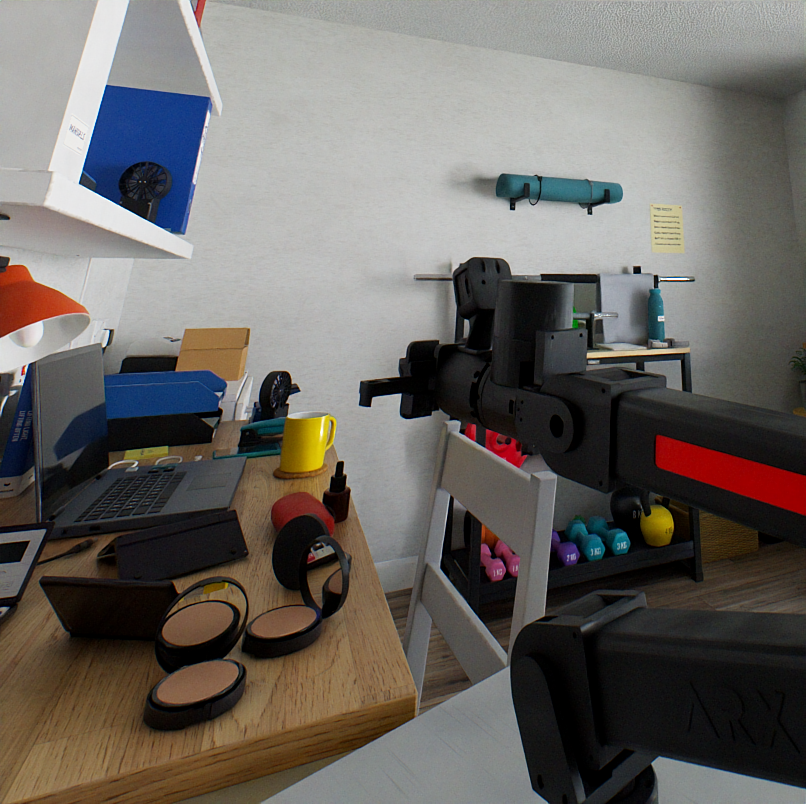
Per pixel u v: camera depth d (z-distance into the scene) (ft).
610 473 1.182
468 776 1.373
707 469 1.044
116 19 2.638
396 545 7.498
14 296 2.594
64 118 2.263
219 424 5.135
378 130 8.960
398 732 1.512
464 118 9.601
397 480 7.713
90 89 2.464
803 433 0.973
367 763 1.412
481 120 9.715
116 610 1.879
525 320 1.456
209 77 4.984
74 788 1.369
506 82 10.117
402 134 9.096
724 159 11.637
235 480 3.425
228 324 7.449
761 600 7.044
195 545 2.500
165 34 4.038
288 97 8.558
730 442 1.024
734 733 0.912
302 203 8.220
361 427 7.720
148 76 4.819
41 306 2.587
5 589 2.140
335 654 1.863
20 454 3.370
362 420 7.749
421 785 1.348
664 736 0.983
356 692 1.684
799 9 8.779
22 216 2.384
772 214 11.737
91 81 2.463
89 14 2.394
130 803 1.397
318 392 7.636
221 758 1.482
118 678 1.749
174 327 7.212
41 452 2.821
